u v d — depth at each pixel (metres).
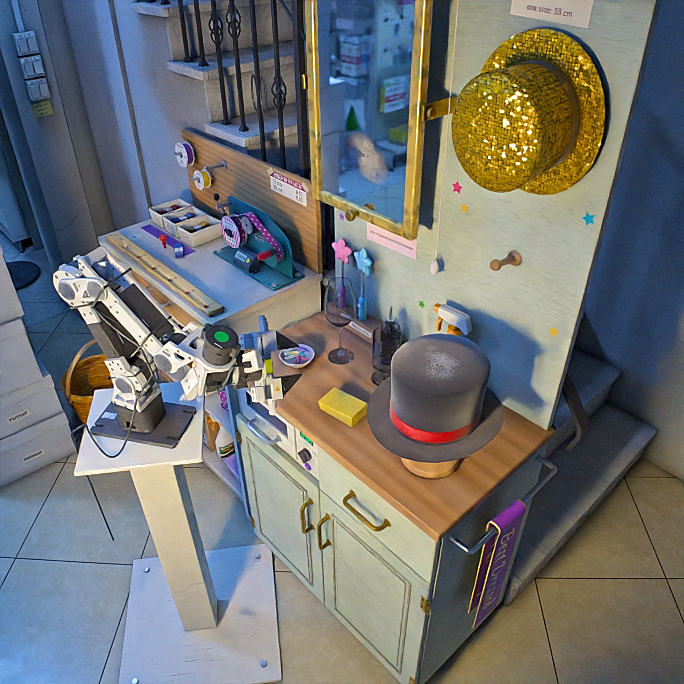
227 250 1.946
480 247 1.292
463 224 1.301
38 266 3.713
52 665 1.745
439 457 1.124
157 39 2.067
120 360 1.206
